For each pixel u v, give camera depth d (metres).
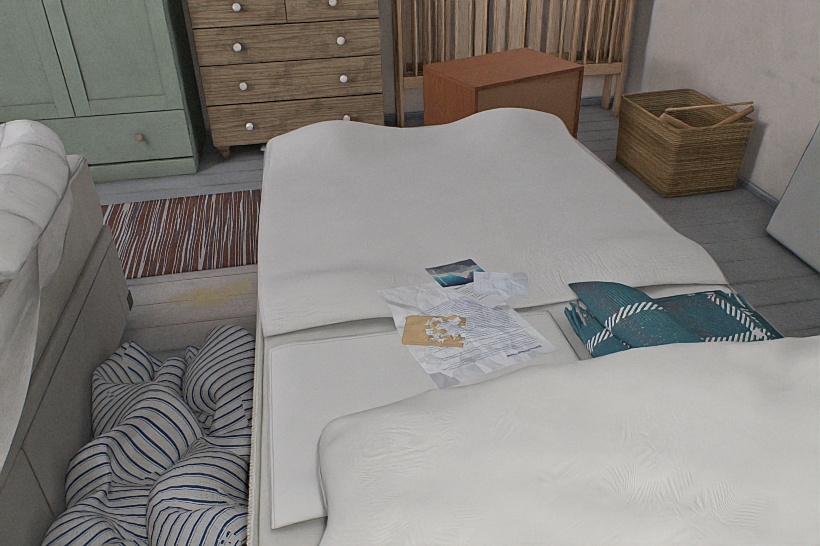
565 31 3.750
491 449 0.585
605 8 3.681
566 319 1.202
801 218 2.490
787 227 2.551
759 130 2.924
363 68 3.325
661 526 0.487
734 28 3.016
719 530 0.488
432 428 0.634
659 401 0.597
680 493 0.519
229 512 1.295
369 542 0.531
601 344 1.070
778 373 0.620
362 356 1.105
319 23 3.185
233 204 3.020
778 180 2.839
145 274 2.521
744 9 2.936
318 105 3.382
